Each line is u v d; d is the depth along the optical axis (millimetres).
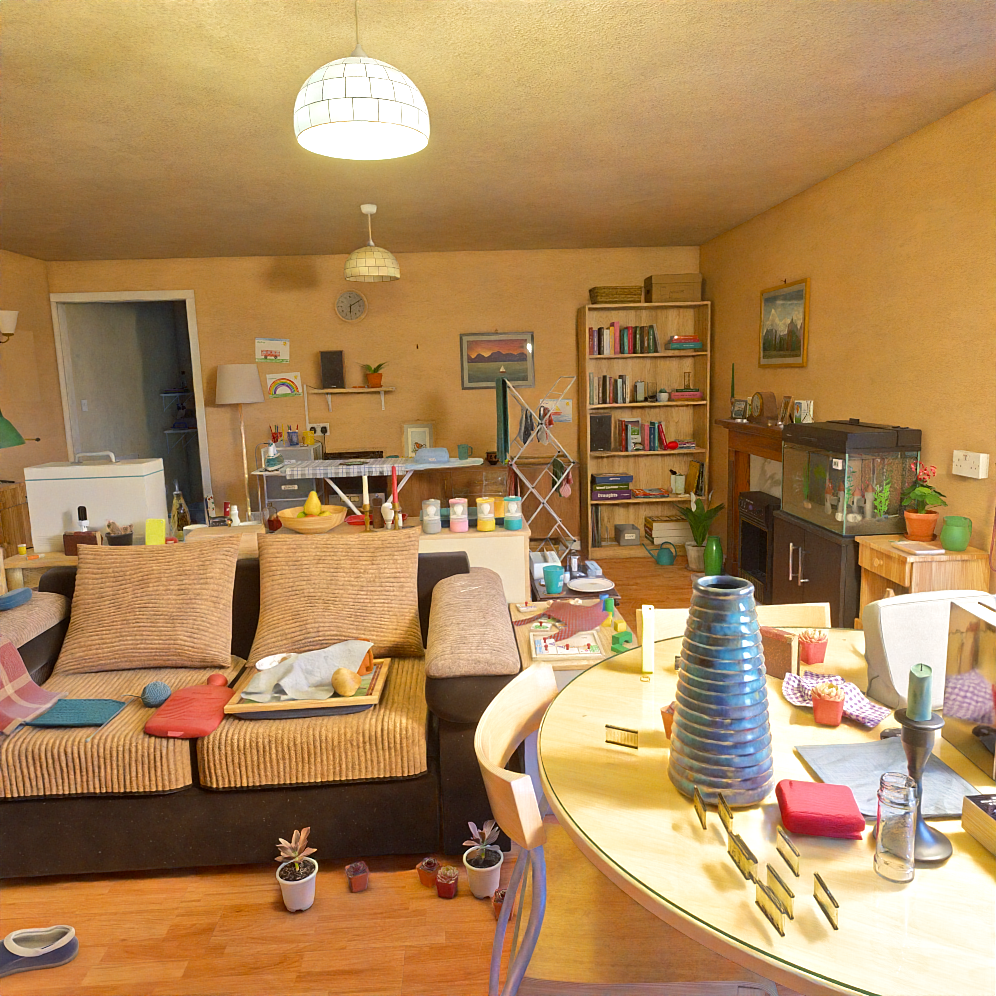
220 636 2576
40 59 2130
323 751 2098
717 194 4066
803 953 851
